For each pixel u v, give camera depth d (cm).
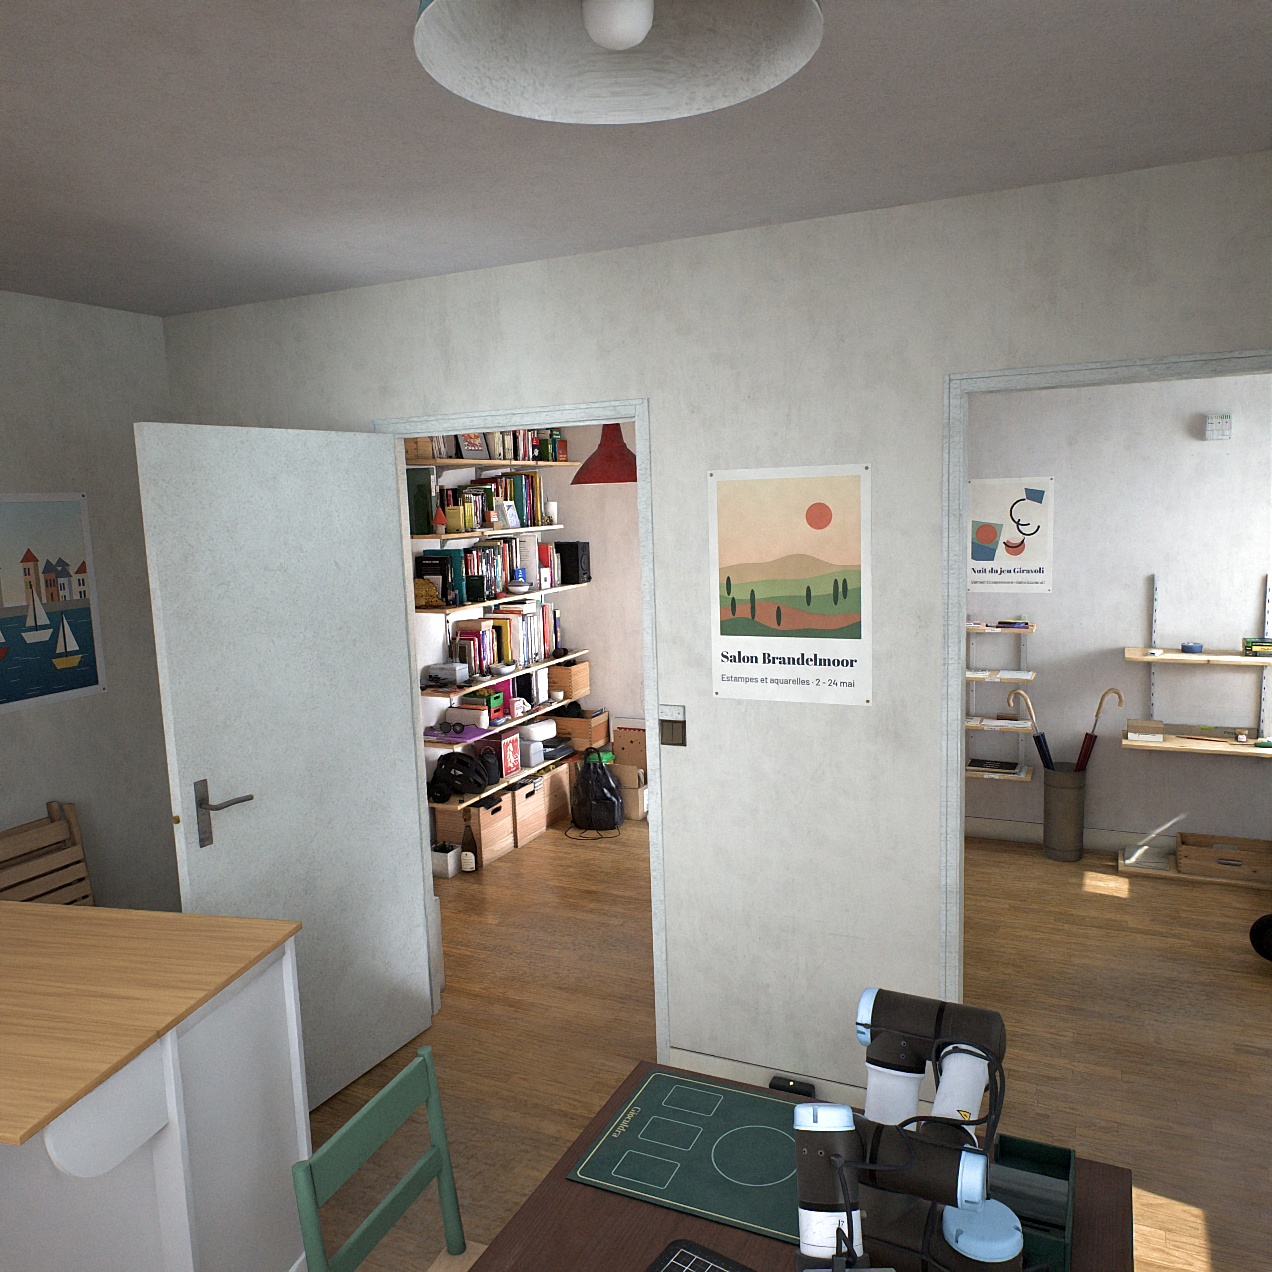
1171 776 487.2
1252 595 462.7
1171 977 374.1
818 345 270.8
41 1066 171.4
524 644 558.6
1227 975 374.1
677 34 95.0
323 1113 309.4
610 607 602.4
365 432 337.6
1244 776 474.1
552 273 300.8
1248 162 225.4
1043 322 247.2
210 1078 200.8
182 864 269.1
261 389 354.0
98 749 350.4
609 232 273.2
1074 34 161.8
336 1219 263.2
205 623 270.5
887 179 234.9
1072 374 245.5
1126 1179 158.5
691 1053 316.2
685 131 198.9
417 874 347.9
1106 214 238.4
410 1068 179.6
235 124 186.8
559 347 303.2
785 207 255.1
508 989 383.4
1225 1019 344.0
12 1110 159.0
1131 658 460.2
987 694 518.0
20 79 164.2
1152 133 209.9
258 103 177.5
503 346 311.2
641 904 458.3
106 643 352.1
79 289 318.9
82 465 342.2
